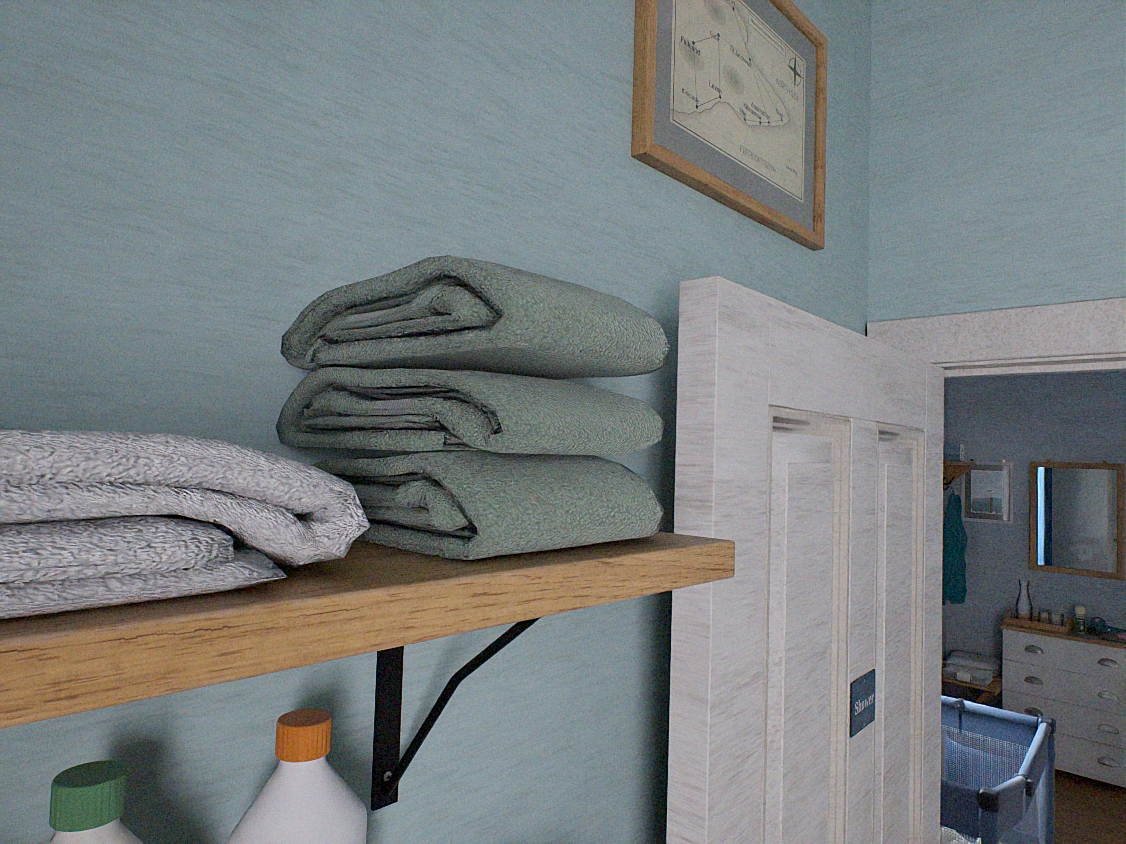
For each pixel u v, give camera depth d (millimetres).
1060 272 1186
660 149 862
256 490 284
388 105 612
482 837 682
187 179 494
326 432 493
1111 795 4075
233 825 514
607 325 420
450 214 659
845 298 1320
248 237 524
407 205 625
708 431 678
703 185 938
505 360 433
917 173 1347
